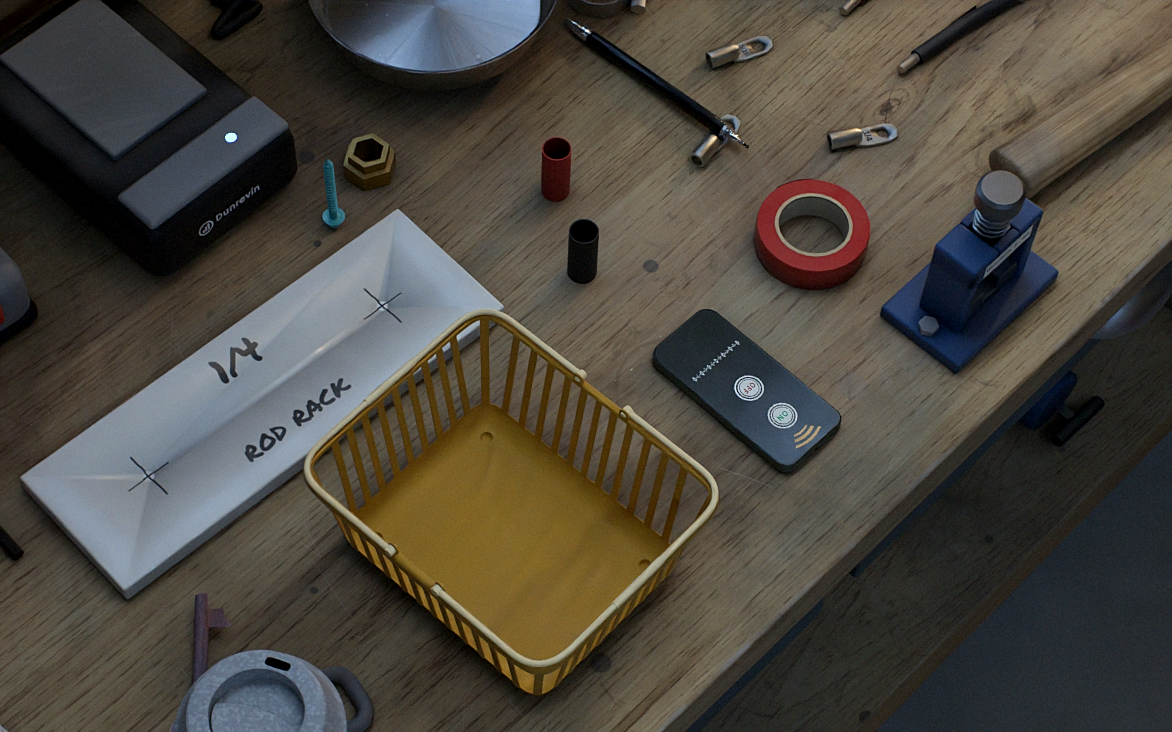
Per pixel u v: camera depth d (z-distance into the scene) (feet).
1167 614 7.298
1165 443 7.619
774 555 4.057
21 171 4.435
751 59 4.626
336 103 4.540
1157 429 6.898
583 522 4.068
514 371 4.042
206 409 4.129
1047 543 6.723
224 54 4.595
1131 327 4.837
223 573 4.009
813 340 4.288
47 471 4.056
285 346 4.201
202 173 4.219
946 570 6.449
